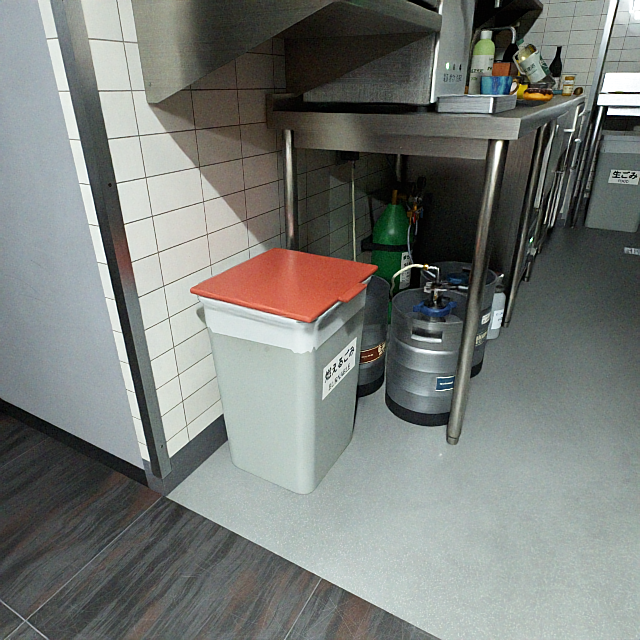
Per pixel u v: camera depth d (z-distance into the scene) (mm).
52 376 1207
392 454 1296
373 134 1096
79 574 980
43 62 777
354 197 1601
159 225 961
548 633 873
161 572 984
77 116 787
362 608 915
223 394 1142
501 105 1075
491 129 945
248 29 717
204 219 1071
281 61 1191
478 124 953
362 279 1076
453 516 1109
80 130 796
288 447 1106
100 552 1026
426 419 1387
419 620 894
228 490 1182
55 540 1054
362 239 1870
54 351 1149
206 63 776
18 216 993
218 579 970
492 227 1048
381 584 959
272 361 1006
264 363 1021
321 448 1147
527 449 1312
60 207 910
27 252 1032
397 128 1034
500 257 1923
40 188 917
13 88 839
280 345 971
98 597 936
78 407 1204
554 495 1165
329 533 1068
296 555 1019
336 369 1101
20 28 772
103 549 1033
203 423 1233
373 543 1045
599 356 1759
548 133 1674
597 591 945
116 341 999
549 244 2989
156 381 1049
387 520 1100
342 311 1043
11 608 917
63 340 1107
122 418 1116
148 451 1115
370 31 1009
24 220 988
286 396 1032
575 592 943
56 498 1161
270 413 1085
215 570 988
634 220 3185
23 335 1196
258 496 1165
